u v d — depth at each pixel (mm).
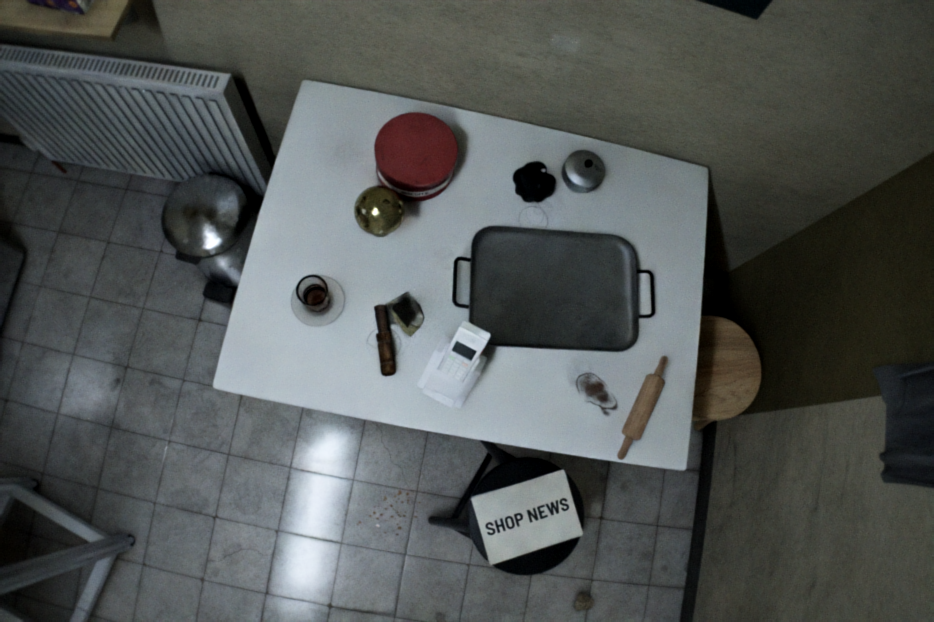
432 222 1276
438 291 1242
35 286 1818
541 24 1052
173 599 1660
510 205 1310
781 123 1193
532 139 1356
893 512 1085
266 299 1190
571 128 1378
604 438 1216
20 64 1210
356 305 1213
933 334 1081
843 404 1326
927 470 995
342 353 1186
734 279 2012
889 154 1200
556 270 1285
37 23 971
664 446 1229
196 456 1775
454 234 1276
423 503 1839
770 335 1718
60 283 1834
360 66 1265
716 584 1692
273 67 1307
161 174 1753
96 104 1361
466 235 1279
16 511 1644
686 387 1266
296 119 1292
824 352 1442
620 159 1376
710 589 1718
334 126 1299
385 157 1206
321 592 1732
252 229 1691
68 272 1846
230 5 1105
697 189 1386
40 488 1674
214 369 1846
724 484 1797
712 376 1592
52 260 1847
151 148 1588
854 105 1077
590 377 1243
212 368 1846
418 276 1244
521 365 1229
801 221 1596
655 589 1865
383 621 1735
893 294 1222
